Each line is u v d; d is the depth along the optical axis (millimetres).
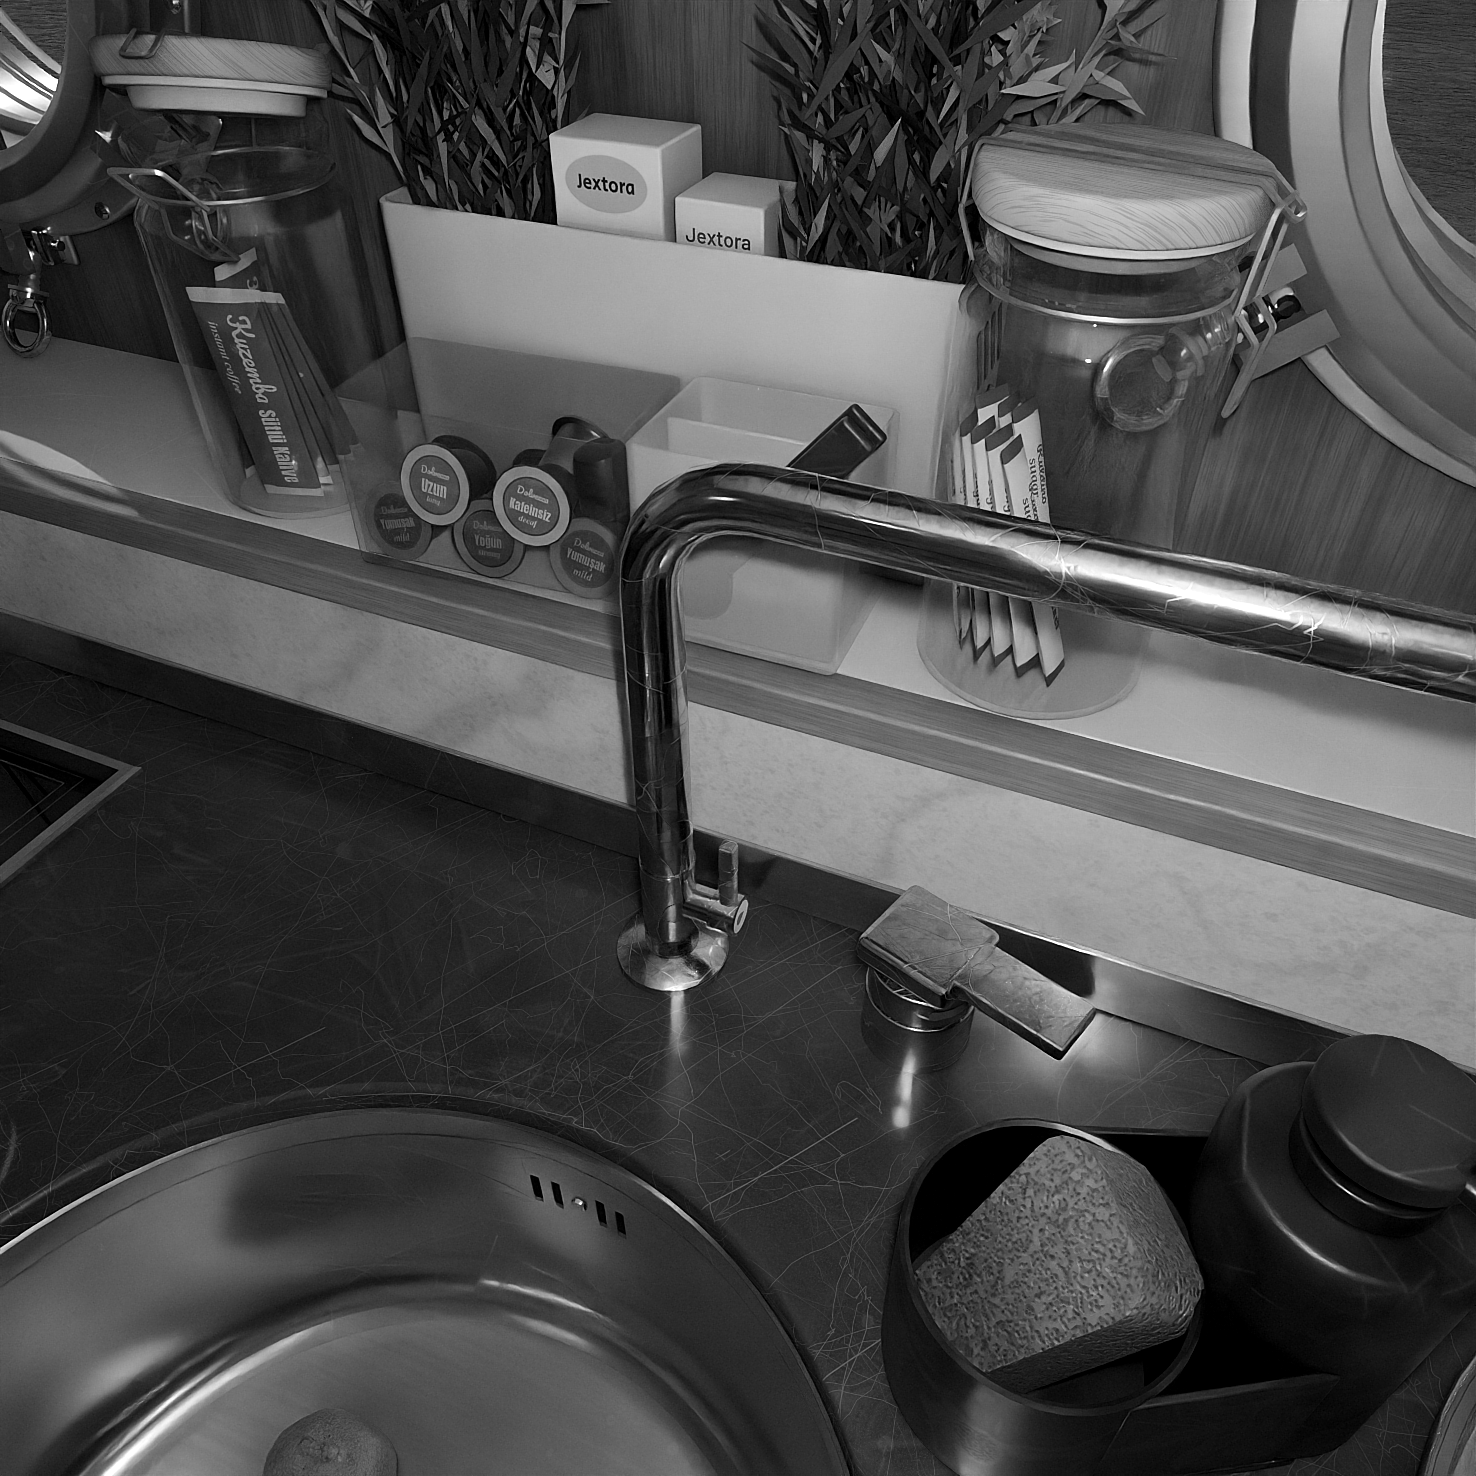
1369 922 431
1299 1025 470
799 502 350
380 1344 574
